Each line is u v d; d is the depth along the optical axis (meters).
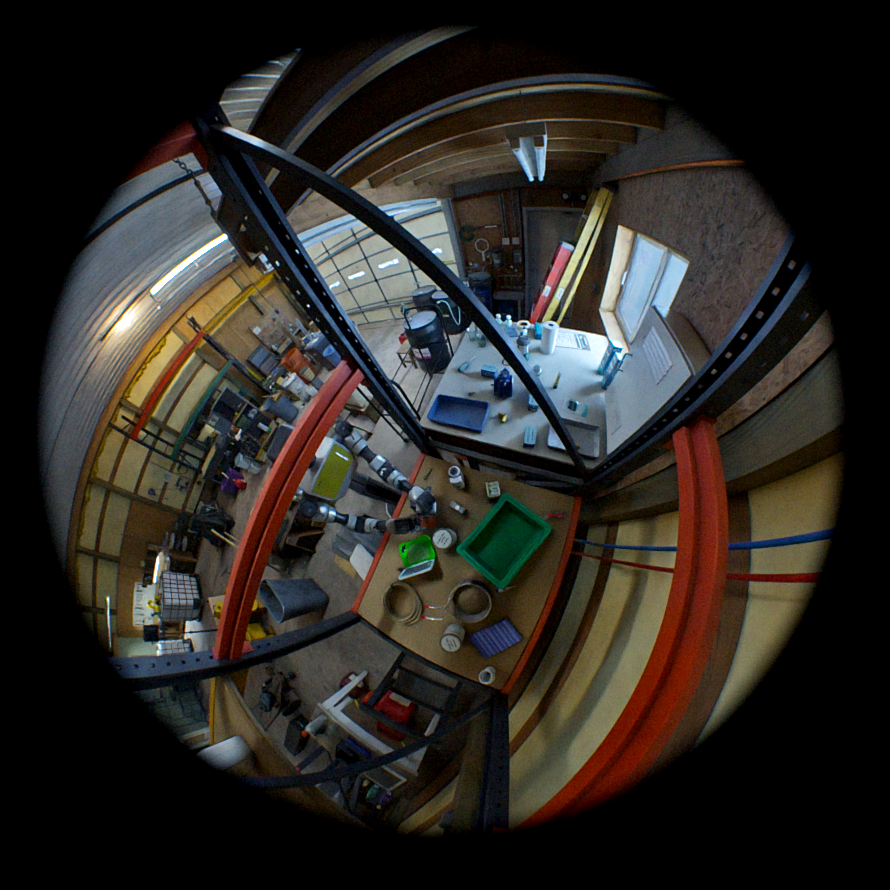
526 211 1.686
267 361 4.601
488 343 1.461
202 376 3.090
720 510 0.118
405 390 3.101
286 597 1.255
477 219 2.016
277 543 1.616
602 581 0.727
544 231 1.875
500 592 0.790
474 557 0.816
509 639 0.631
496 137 0.373
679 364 0.308
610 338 1.152
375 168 0.526
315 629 0.567
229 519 2.697
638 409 0.543
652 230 0.355
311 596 1.532
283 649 0.359
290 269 0.299
